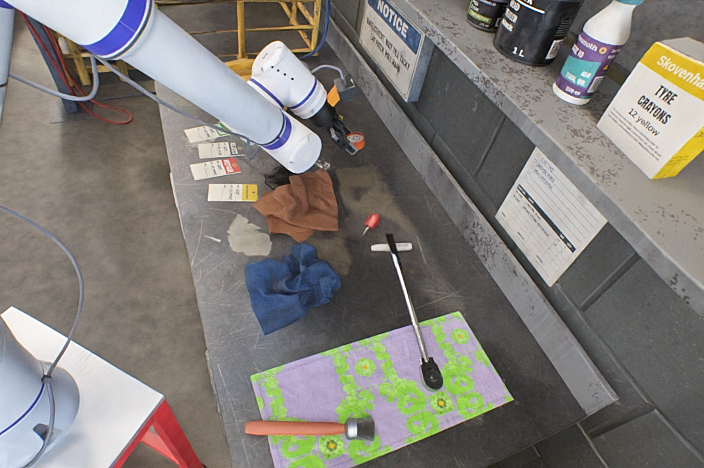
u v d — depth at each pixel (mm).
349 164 1236
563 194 826
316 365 828
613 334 785
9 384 653
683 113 469
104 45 522
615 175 509
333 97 1079
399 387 823
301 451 726
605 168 516
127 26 516
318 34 1736
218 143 1211
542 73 660
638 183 506
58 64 2333
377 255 1029
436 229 1113
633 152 530
